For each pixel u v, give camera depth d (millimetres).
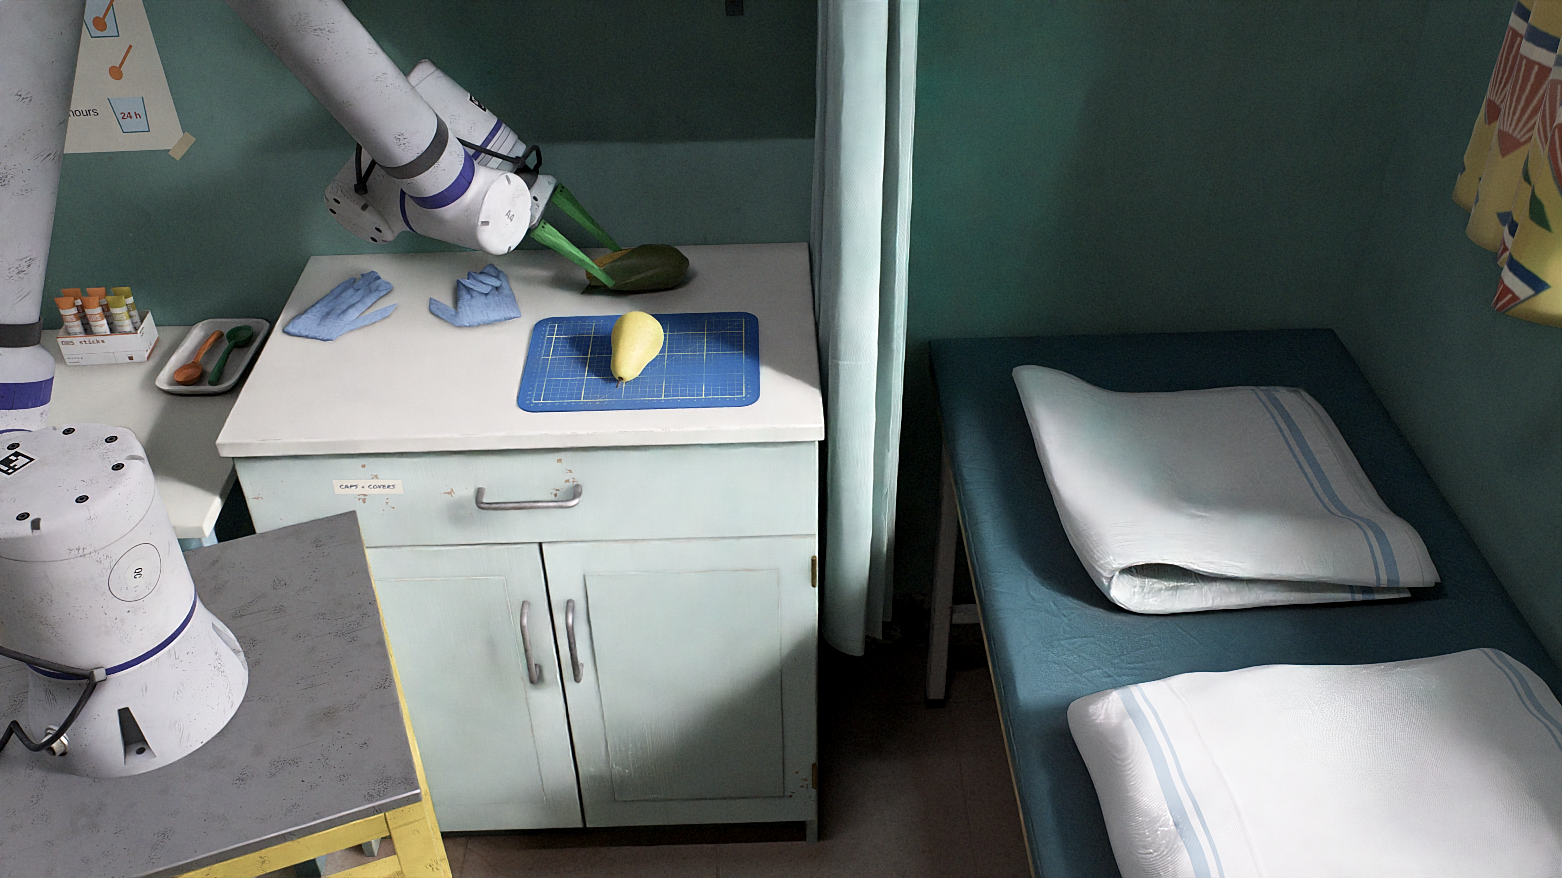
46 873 1179
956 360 2010
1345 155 1941
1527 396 1608
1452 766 1277
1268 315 2099
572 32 1810
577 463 1675
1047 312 2086
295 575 1485
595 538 1748
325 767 1269
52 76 1220
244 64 1825
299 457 1660
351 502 1703
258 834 1209
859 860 2138
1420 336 1867
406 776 1259
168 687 1258
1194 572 1595
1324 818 1219
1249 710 1320
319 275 1946
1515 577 1645
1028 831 1376
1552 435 1559
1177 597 1577
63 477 1167
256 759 1278
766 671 1895
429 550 1753
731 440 1642
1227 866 1189
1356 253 2037
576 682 1851
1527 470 1612
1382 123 1913
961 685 2432
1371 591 1574
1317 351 2012
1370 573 1560
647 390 1693
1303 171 1955
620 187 1945
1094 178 1954
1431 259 1830
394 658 1701
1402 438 1843
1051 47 1837
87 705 1231
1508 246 1420
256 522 1719
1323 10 1815
